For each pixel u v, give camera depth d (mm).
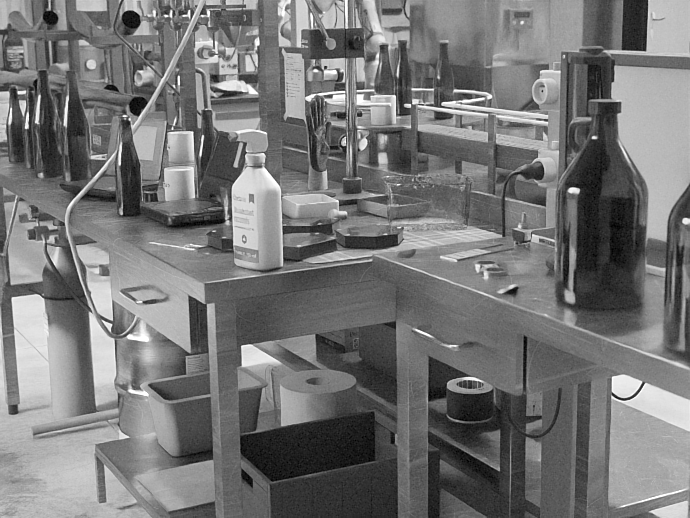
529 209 2418
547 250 2022
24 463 3499
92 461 3506
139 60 7867
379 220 2601
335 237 2279
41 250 6557
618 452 2978
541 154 2284
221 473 2166
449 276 1843
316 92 3794
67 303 3728
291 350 3480
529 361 1717
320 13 6808
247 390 3009
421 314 1925
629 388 4081
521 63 9141
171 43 5851
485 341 1768
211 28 3017
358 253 2254
